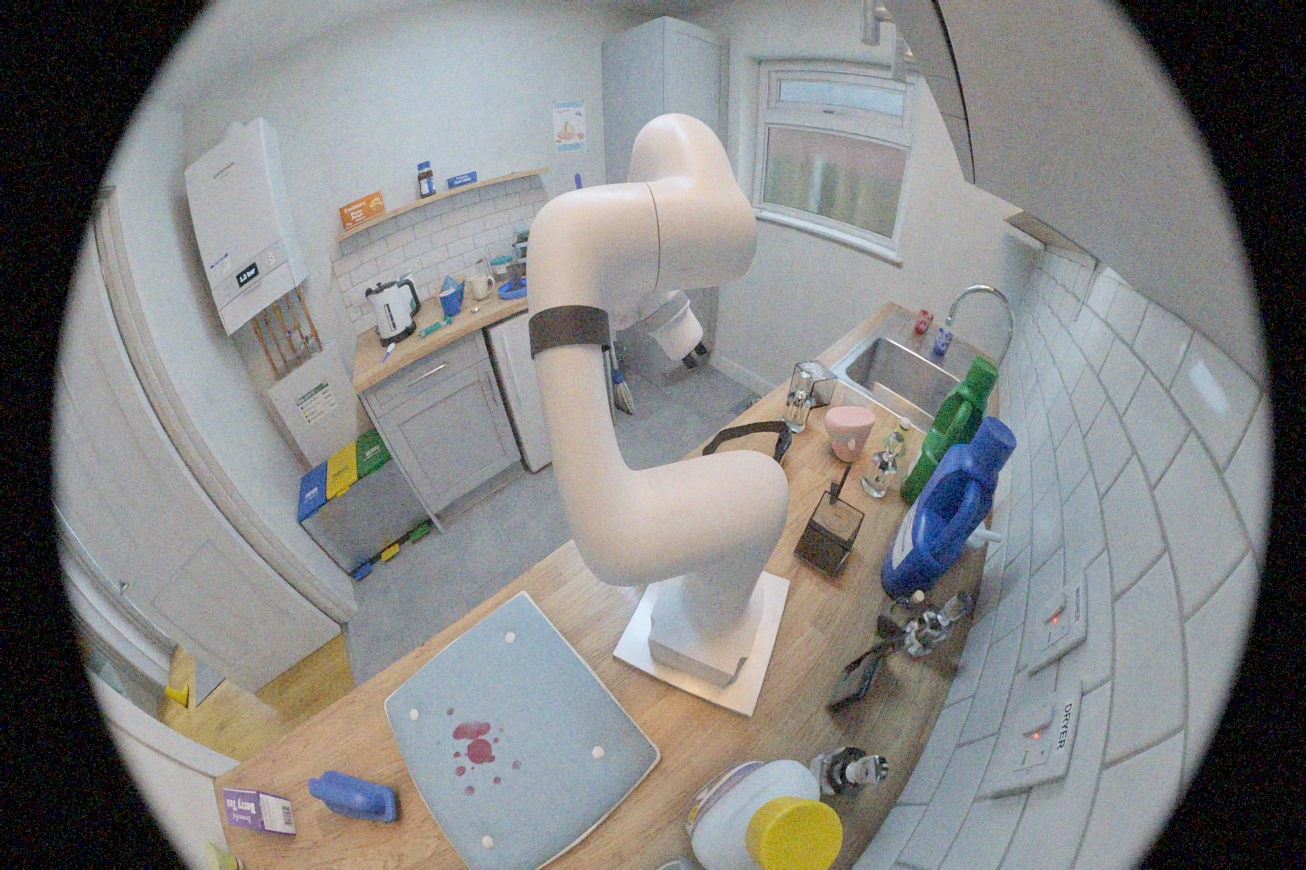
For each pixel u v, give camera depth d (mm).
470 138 1167
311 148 631
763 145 1601
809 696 369
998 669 244
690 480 240
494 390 1450
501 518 1664
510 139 1306
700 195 202
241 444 691
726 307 2262
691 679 387
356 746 263
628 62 1206
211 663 449
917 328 1190
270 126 368
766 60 1234
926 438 532
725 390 2413
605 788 278
